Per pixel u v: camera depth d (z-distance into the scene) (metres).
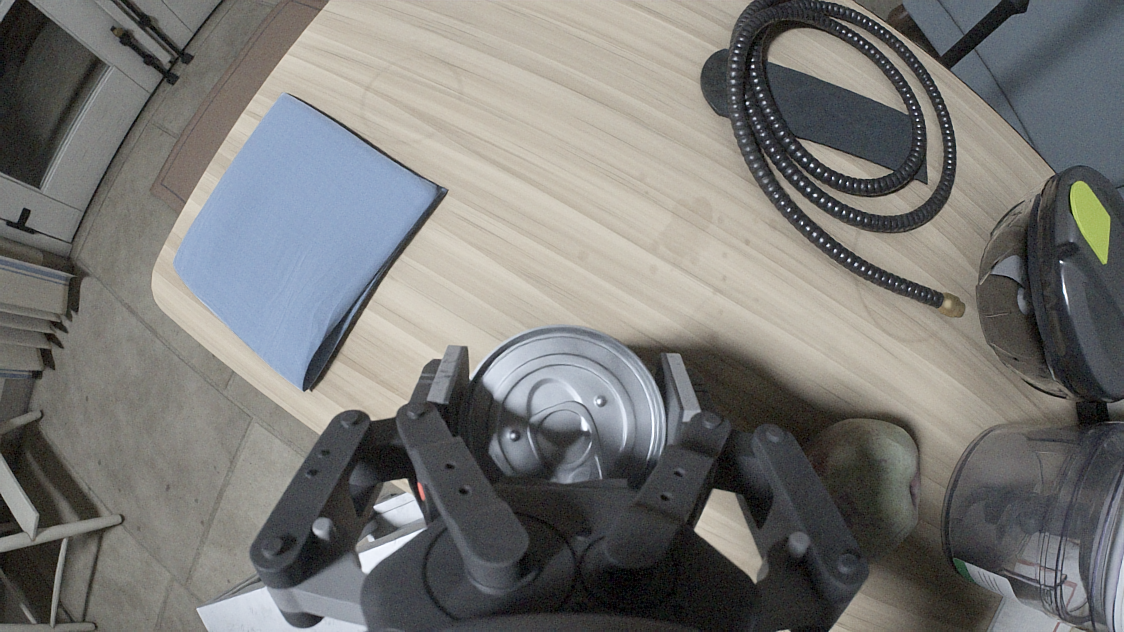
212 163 0.283
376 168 0.274
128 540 0.997
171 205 1.081
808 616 0.097
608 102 0.285
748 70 0.276
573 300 0.273
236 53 1.140
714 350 0.270
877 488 0.195
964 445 0.263
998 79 0.768
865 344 0.270
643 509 0.107
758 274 0.274
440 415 0.143
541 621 0.063
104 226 1.089
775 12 0.270
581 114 0.284
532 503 0.116
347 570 0.102
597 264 0.275
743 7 0.295
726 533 0.259
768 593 0.099
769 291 0.273
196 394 1.041
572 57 0.289
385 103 0.286
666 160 0.281
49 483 1.008
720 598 0.092
